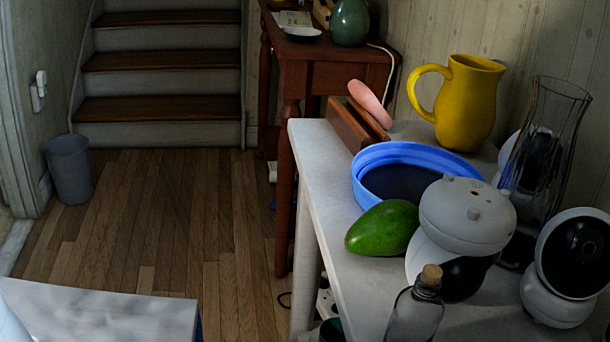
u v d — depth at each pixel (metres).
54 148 1.751
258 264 1.585
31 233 1.557
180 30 2.450
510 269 0.458
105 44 2.400
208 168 2.123
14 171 1.511
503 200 0.355
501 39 0.724
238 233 1.726
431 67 0.655
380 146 0.627
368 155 0.618
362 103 0.693
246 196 1.950
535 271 0.395
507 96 0.719
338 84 1.214
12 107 1.396
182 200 1.878
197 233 1.700
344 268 0.448
